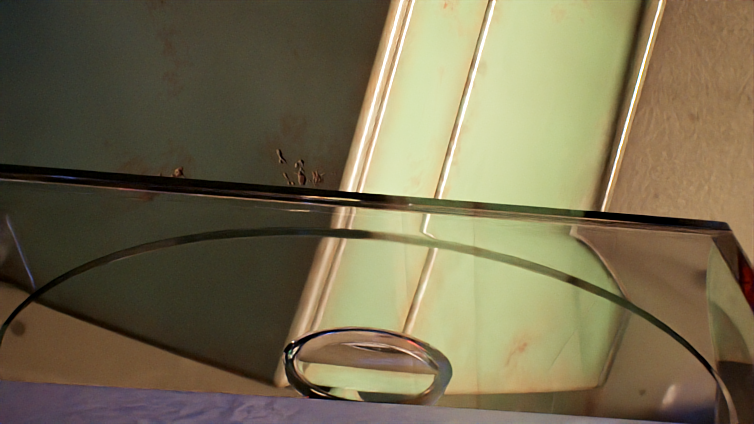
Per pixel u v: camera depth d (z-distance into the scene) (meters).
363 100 0.218
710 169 0.290
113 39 0.237
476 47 0.239
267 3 0.226
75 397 0.061
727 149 0.289
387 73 0.219
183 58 0.231
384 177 0.224
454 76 0.234
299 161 0.221
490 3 0.239
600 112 0.281
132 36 0.235
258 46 0.226
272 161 0.223
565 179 0.275
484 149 0.248
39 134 0.241
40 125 0.241
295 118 0.222
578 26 0.265
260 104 0.225
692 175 0.292
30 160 0.241
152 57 0.233
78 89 0.239
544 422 0.061
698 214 0.290
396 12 0.218
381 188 0.224
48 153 0.240
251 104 0.225
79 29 0.240
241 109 0.226
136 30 0.235
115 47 0.237
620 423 0.061
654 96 0.296
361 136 0.218
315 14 0.222
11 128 0.243
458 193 0.244
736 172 0.288
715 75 0.292
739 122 0.289
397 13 0.218
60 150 0.239
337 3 0.221
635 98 0.292
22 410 0.059
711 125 0.291
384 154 0.223
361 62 0.218
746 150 0.288
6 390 0.061
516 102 0.253
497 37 0.242
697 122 0.292
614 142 0.289
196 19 0.231
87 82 0.238
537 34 0.253
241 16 0.228
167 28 0.233
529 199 0.265
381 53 0.218
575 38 0.265
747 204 0.287
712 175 0.290
